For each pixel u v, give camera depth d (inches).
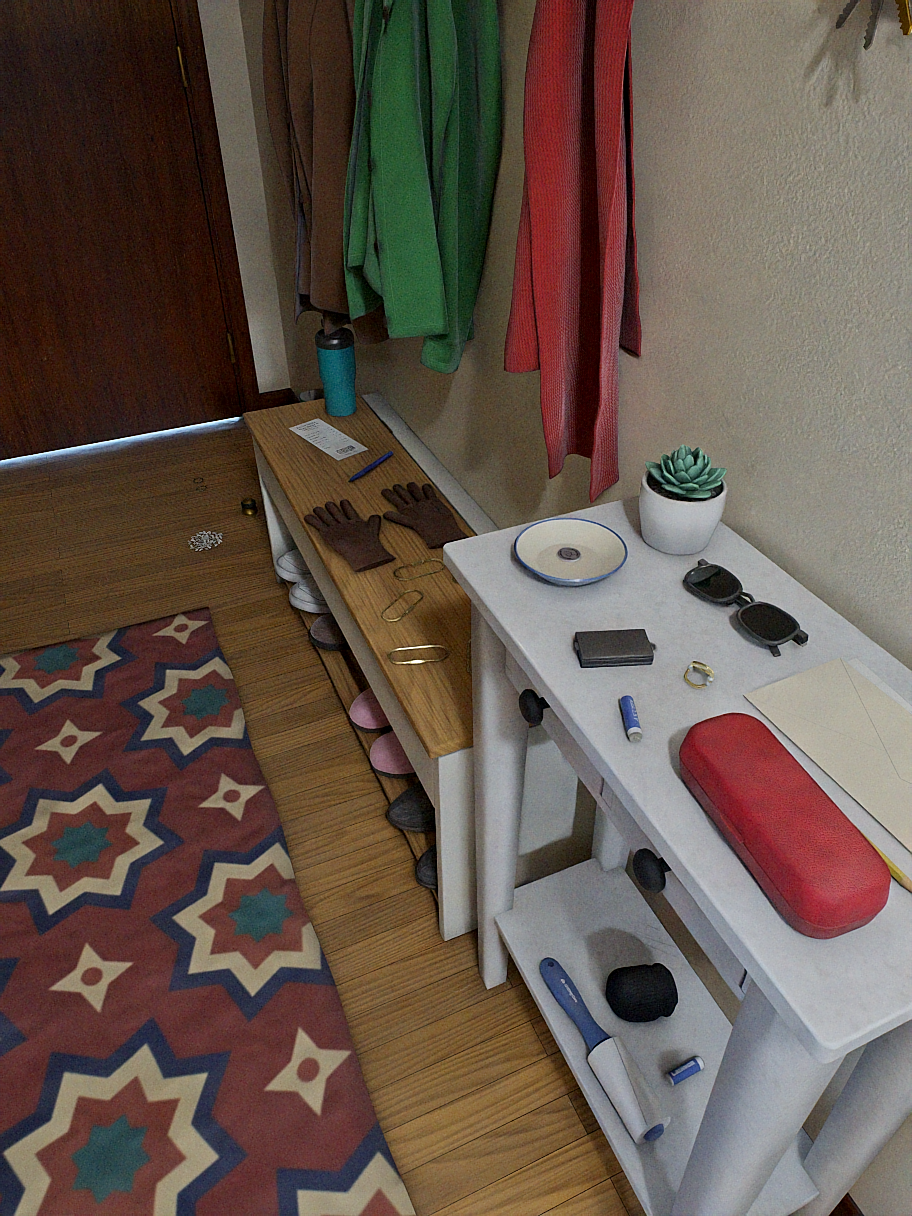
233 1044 49.96
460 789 47.00
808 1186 37.58
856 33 25.47
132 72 89.28
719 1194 28.69
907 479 27.81
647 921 47.70
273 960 54.02
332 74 56.75
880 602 30.17
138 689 73.62
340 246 61.36
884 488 28.75
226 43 91.14
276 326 110.16
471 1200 44.06
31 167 90.36
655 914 53.17
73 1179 44.63
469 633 51.42
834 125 26.97
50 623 81.37
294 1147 45.67
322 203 59.94
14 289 96.02
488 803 41.74
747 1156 26.01
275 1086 48.10
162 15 87.64
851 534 30.61
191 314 105.14
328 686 74.28
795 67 27.76
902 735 26.34
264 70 57.48
